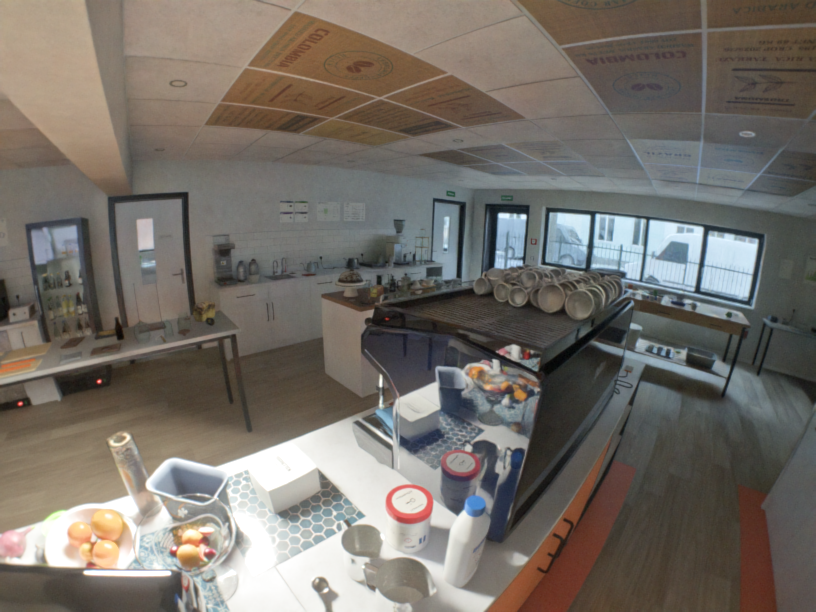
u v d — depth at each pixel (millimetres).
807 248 2900
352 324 3019
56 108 595
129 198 2936
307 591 554
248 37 1043
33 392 2066
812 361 2993
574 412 774
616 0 702
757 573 967
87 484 1491
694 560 1188
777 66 670
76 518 510
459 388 660
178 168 3268
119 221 2987
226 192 3794
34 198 2122
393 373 809
